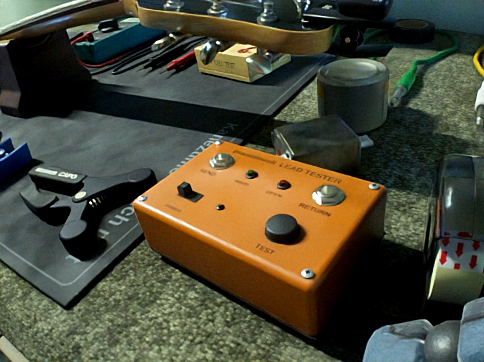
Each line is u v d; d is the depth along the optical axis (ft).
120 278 0.754
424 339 0.247
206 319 0.653
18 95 1.470
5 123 1.486
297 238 0.576
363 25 0.747
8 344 0.661
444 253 0.473
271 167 0.737
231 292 0.652
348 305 0.638
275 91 1.352
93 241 0.823
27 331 0.671
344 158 0.886
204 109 1.311
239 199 0.671
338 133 0.899
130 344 0.632
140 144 1.168
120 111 1.393
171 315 0.669
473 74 1.295
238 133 1.142
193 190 0.711
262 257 0.555
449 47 1.528
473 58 1.413
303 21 0.800
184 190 0.687
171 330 0.644
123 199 0.948
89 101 1.519
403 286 0.652
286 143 0.896
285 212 0.627
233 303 0.672
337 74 1.074
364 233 0.610
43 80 1.533
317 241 0.566
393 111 1.146
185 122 1.249
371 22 0.737
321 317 0.555
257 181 0.707
